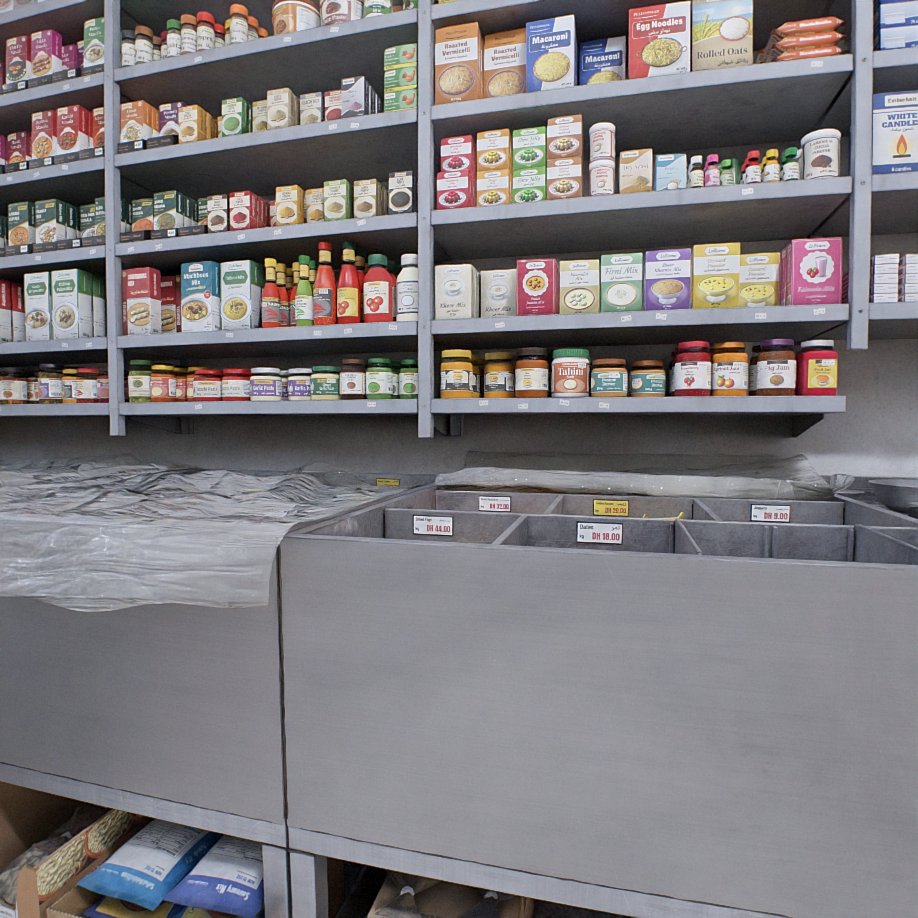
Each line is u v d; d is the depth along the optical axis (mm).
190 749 823
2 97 1699
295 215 1491
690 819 656
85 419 2075
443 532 1030
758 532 904
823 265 1213
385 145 1504
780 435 1514
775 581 618
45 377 1727
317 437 1847
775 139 1450
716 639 638
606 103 1299
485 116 1360
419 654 726
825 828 620
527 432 1680
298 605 764
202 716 814
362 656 746
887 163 1158
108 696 855
